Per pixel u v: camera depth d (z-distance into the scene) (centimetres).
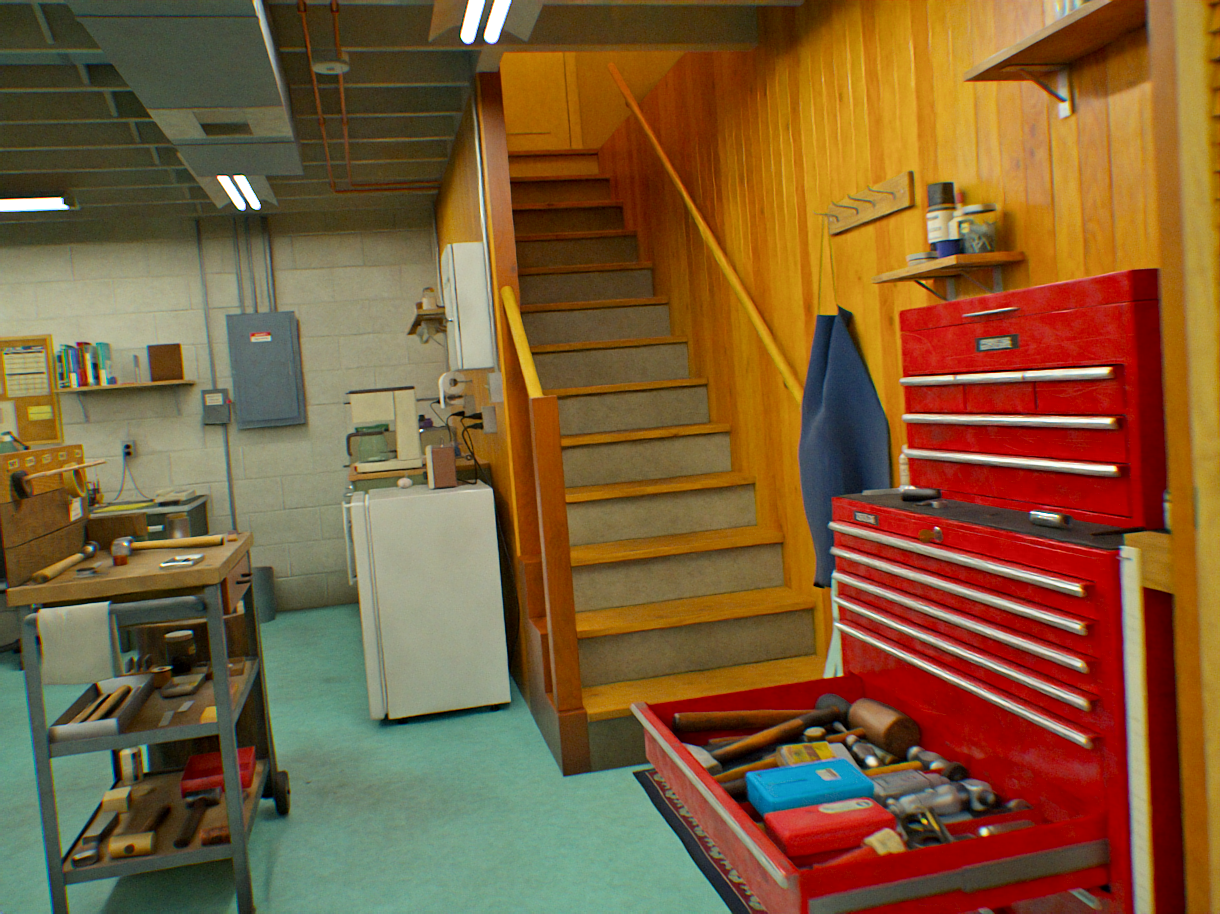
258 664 306.2
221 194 523.1
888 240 290.8
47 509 260.5
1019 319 172.1
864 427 310.8
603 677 350.4
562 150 612.0
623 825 284.3
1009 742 163.3
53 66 354.9
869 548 204.3
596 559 371.1
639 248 547.8
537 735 364.5
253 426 610.8
